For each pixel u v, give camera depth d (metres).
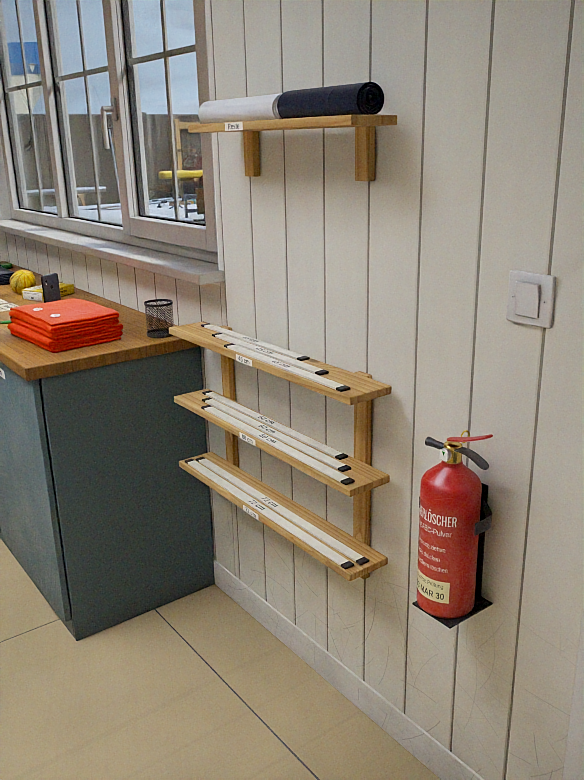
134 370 2.057
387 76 1.372
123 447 2.094
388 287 1.485
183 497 2.260
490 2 1.166
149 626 2.215
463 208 1.292
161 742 1.785
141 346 2.031
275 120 1.451
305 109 1.411
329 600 1.896
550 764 1.395
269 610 2.153
